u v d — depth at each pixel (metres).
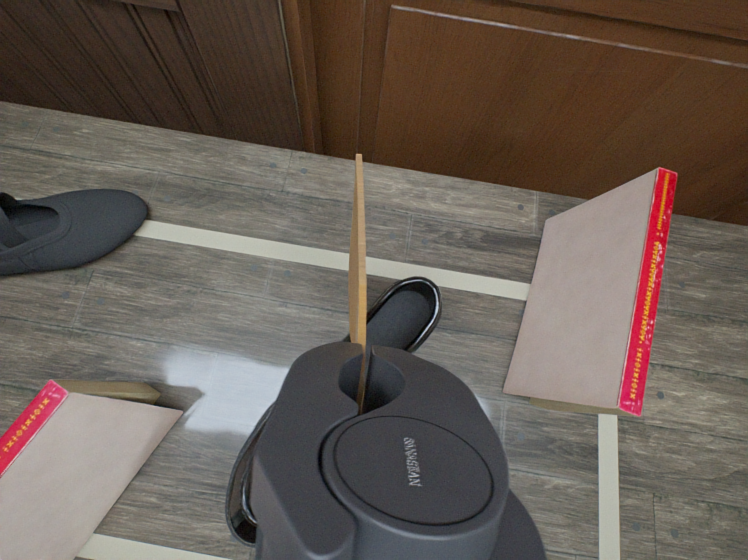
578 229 0.415
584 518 0.393
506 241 0.472
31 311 0.424
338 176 0.486
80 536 0.355
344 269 0.453
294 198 0.475
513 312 0.448
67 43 0.489
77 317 0.424
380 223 0.471
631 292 0.318
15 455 0.260
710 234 0.488
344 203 0.477
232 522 0.350
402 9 0.454
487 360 0.432
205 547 0.371
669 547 0.389
